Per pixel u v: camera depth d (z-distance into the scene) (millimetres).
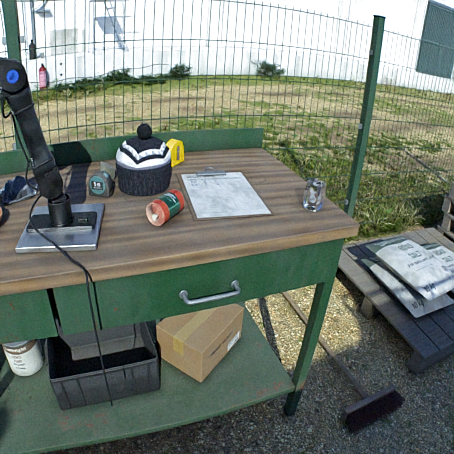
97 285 816
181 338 1339
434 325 1787
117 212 991
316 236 984
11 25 1361
